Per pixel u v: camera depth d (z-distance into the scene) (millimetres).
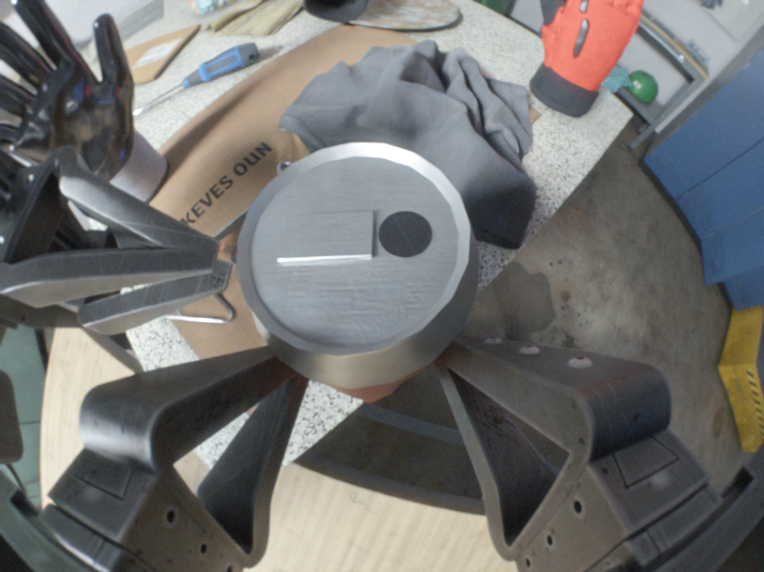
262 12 320
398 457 853
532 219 235
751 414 666
